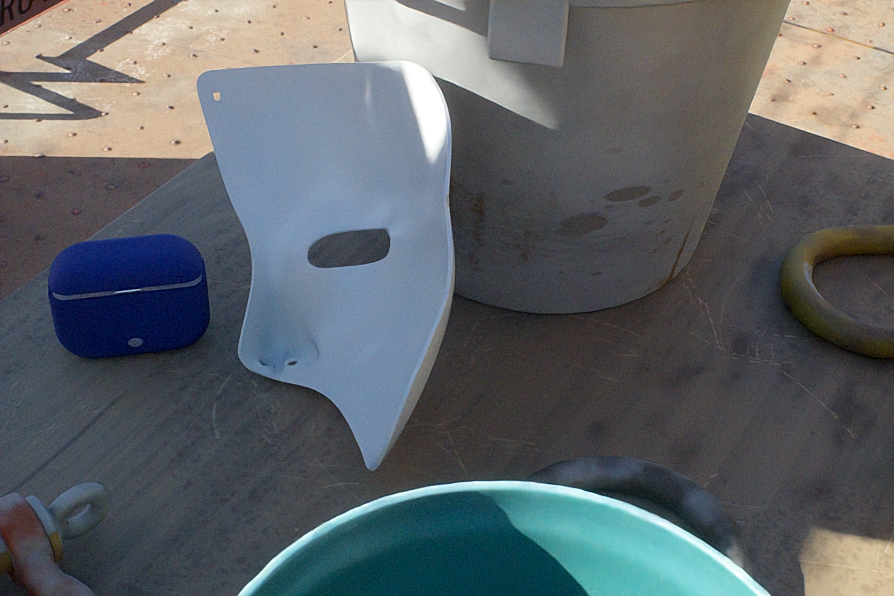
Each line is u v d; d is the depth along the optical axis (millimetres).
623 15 485
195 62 2448
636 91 513
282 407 556
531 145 532
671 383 575
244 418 550
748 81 552
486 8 490
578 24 487
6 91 2350
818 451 547
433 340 465
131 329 562
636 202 561
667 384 574
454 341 590
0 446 533
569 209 556
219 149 571
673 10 489
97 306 551
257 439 541
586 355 586
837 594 491
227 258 630
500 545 393
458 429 549
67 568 489
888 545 510
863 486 533
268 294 567
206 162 689
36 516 468
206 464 530
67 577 464
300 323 563
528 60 486
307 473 528
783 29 2620
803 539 511
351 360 545
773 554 505
